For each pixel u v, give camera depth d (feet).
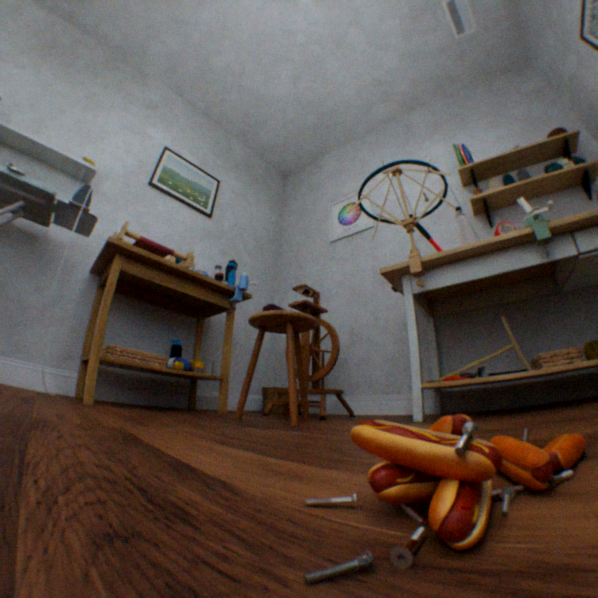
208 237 6.976
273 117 7.867
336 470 1.195
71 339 3.958
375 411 5.600
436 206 4.608
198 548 0.441
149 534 0.457
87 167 4.125
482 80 5.649
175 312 5.826
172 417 3.247
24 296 3.388
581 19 2.046
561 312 3.693
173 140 6.482
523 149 4.192
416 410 3.505
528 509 0.485
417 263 3.804
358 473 1.126
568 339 3.504
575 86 3.260
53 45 3.638
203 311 6.102
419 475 0.679
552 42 3.148
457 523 0.404
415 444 0.638
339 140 8.702
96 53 4.590
